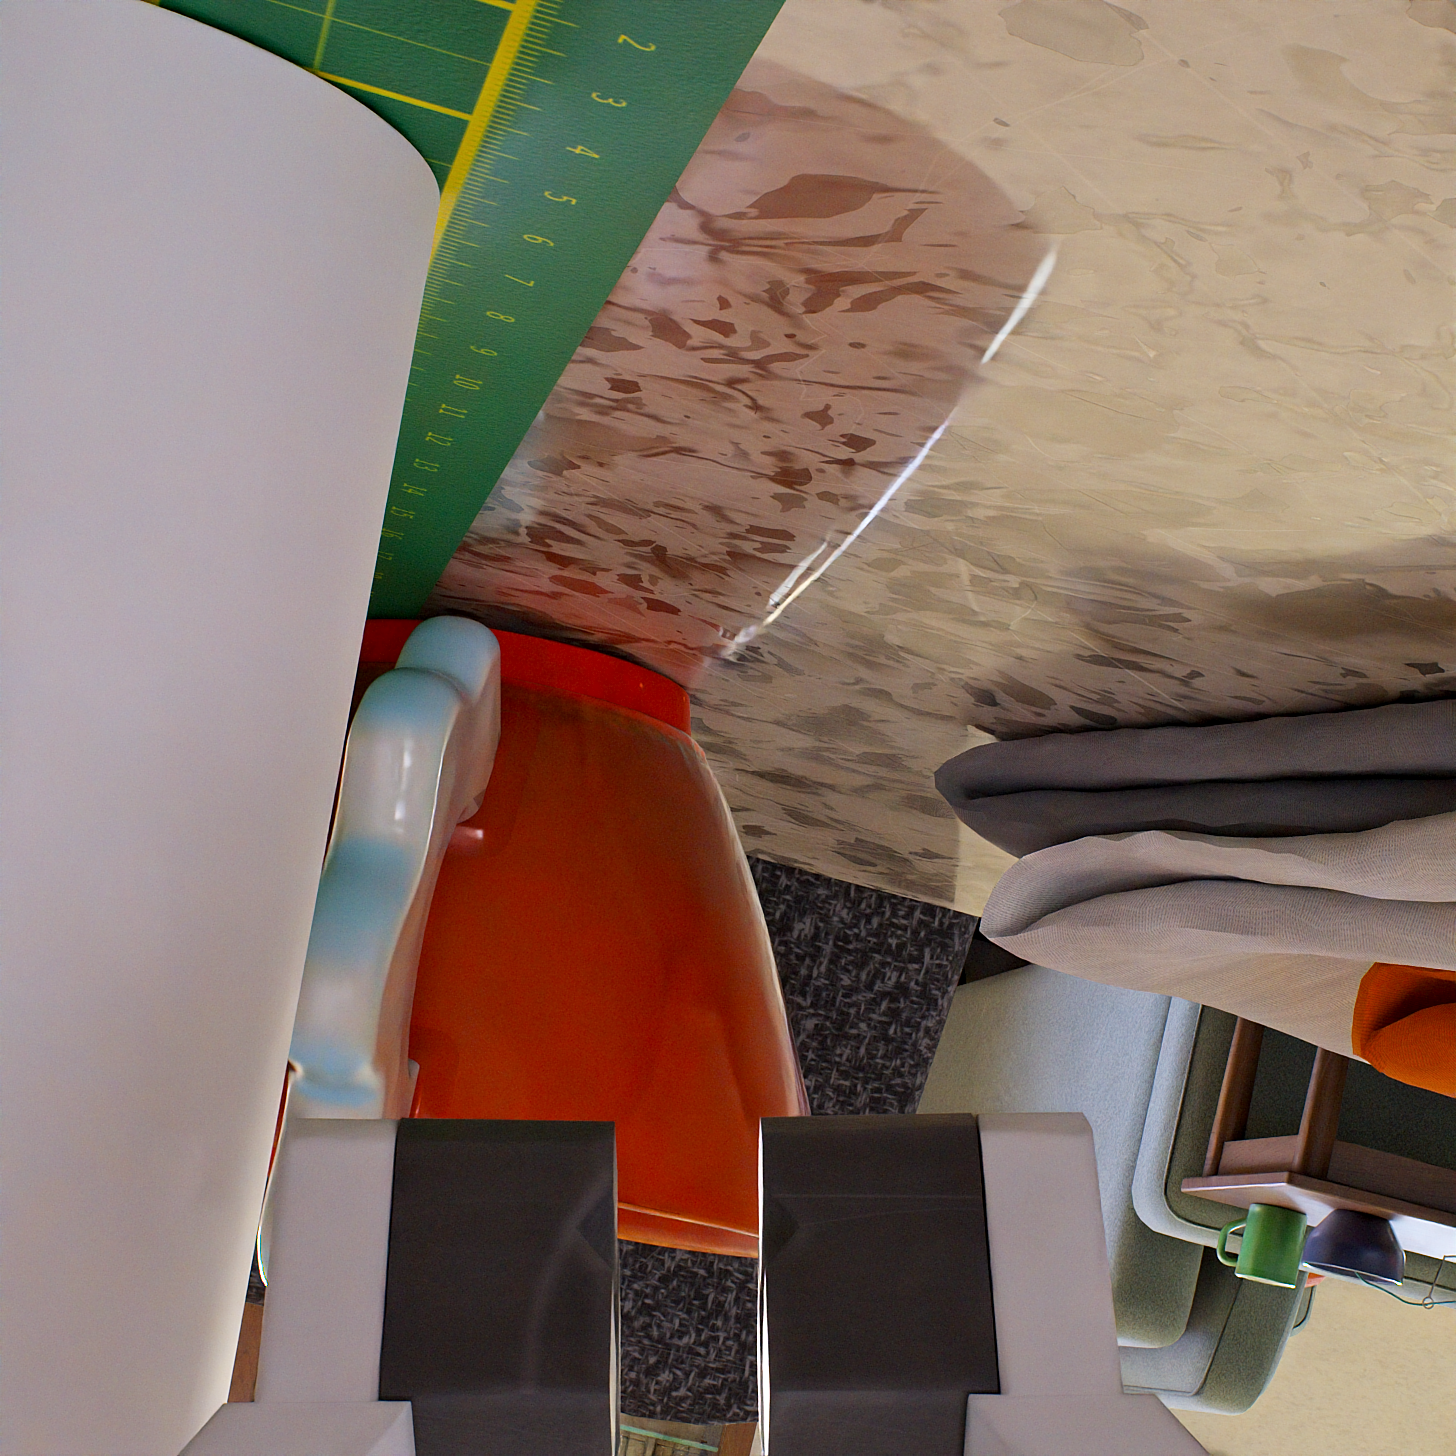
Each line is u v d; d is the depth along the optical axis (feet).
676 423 1.185
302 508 0.908
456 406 1.200
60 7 0.884
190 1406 0.889
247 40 0.903
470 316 1.094
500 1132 0.536
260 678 0.896
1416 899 1.314
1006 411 1.085
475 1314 0.509
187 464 0.880
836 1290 0.512
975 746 1.584
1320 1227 15.742
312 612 0.915
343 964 1.318
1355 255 0.888
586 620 1.519
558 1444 0.506
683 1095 1.474
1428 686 1.290
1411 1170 15.565
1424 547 1.121
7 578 0.854
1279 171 0.847
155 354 0.877
